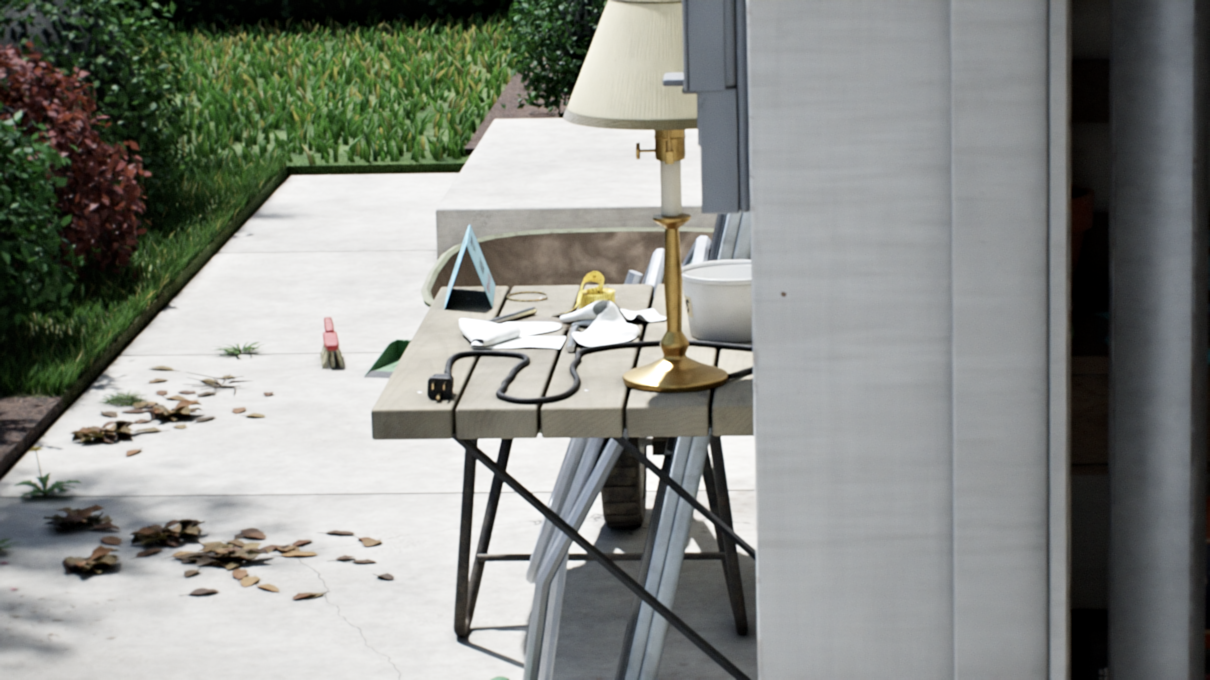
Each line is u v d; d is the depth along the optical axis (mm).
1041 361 1824
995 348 1824
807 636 1875
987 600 1852
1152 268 1854
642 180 10034
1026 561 1846
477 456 4038
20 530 6901
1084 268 4576
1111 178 1832
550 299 4568
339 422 7763
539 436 7579
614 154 10535
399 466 7343
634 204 9627
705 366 4050
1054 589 1838
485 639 6078
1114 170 1822
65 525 6895
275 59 13695
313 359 8437
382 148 11383
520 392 4023
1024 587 1849
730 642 6022
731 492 7051
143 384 8205
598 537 6733
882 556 1863
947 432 1847
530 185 9998
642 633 4787
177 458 7466
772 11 1808
